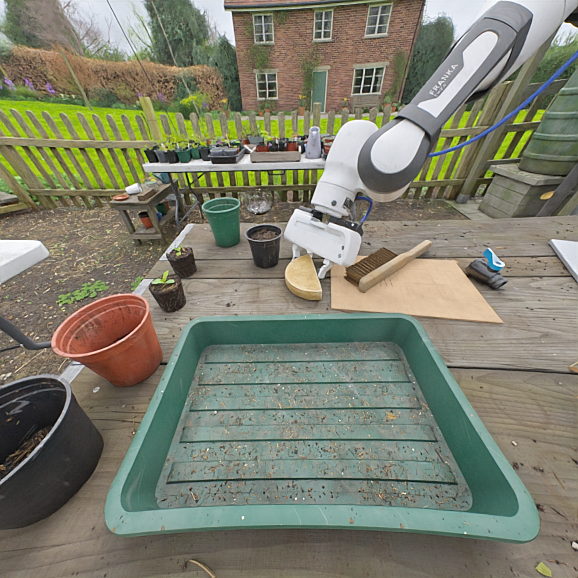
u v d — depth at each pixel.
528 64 2.211
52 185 2.964
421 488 0.260
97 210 3.110
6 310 1.660
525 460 0.282
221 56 14.486
